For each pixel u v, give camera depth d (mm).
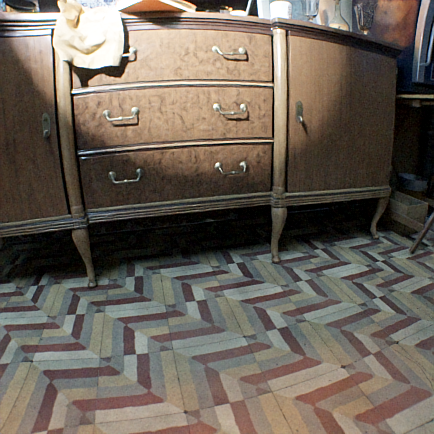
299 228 1439
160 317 820
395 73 972
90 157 846
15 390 520
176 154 916
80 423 464
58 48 630
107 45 702
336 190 1071
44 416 470
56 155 782
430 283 886
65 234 1370
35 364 597
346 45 876
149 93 827
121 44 714
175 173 937
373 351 634
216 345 711
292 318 801
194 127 901
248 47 846
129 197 924
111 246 1276
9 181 755
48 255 1178
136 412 504
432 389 500
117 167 881
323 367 611
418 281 908
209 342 721
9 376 552
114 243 1306
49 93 711
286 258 1149
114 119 800
